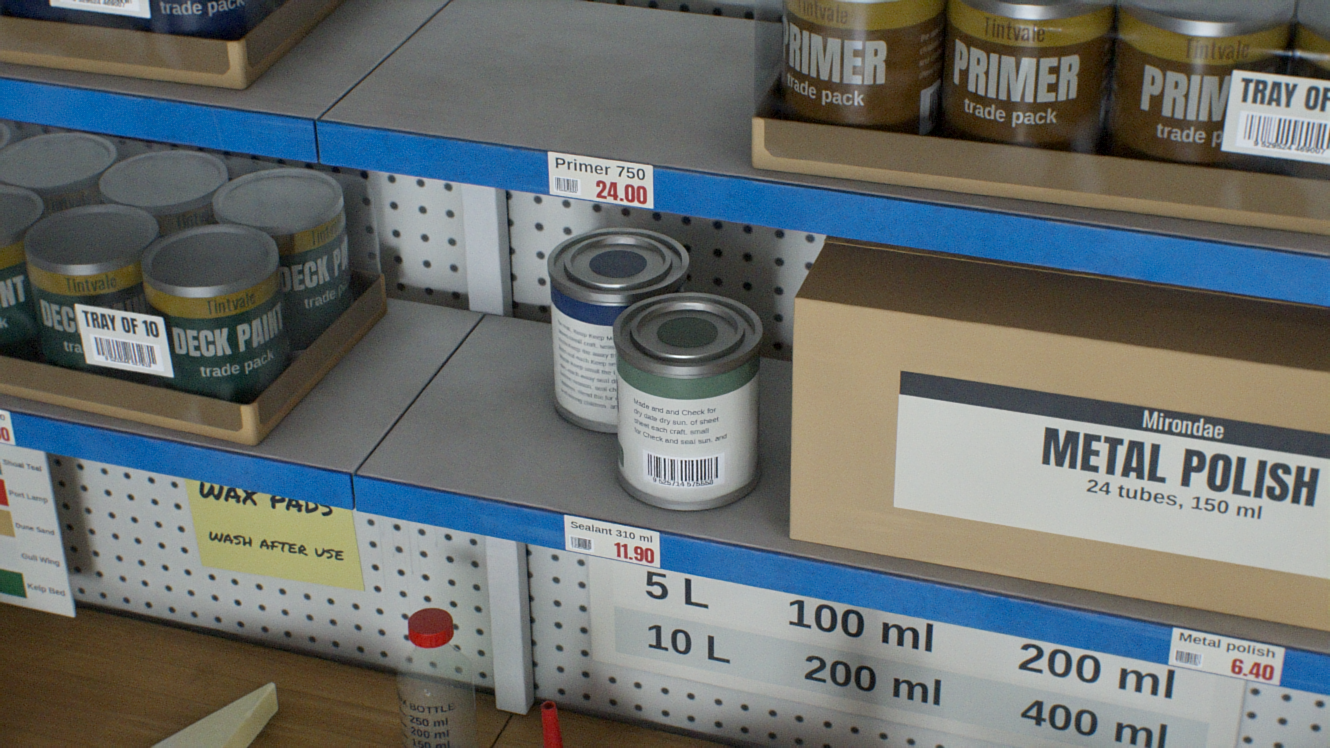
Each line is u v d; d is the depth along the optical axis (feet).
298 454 5.369
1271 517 4.612
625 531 5.091
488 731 6.595
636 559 5.121
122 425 5.495
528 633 6.544
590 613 6.467
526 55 5.099
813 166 4.525
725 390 4.996
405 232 6.022
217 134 4.915
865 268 4.817
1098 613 4.781
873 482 4.882
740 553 5.015
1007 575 4.895
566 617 6.521
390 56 5.110
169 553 6.933
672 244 5.434
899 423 4.782
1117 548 4.770
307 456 5.361
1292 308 4.636
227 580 6.908
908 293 4.719
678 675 6.472
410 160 4.779
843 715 6.358
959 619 4.904
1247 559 4.680
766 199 4.538
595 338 5.298
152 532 6.912
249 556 6.822
